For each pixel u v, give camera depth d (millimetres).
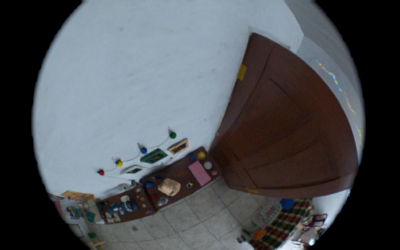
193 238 1023
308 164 243
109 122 259
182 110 462
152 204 905
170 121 474
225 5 151
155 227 1095
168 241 928
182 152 981
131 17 96
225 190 1601
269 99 378
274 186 510
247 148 688
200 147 1241
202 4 136
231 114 701
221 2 140
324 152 160
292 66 210
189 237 1034
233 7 161
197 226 1192
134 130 368
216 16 181
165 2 102
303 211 563
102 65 135
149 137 469
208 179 1005
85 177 312
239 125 675
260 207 1328
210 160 1126
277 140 414
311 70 148
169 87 321
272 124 413
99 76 147
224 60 351
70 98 105
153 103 332
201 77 366
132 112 300
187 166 1081
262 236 710
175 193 840
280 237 440
